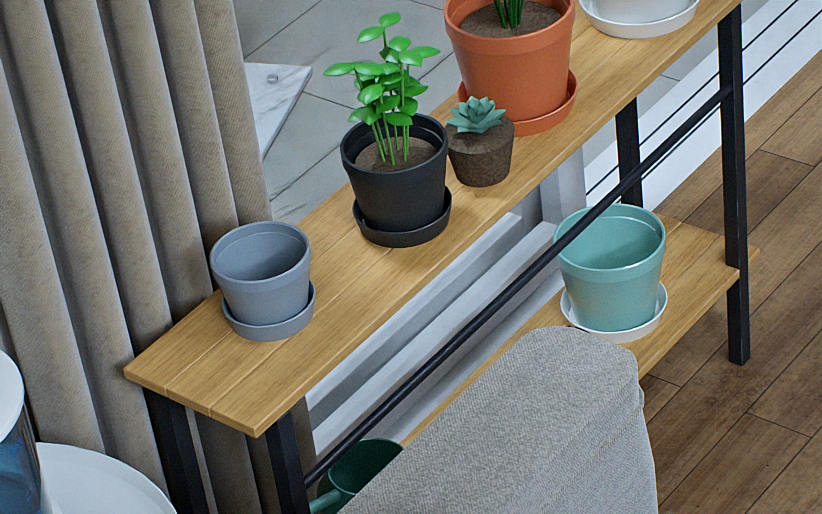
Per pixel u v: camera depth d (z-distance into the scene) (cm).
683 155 329.6
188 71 220.3
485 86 240.6
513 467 199.1
